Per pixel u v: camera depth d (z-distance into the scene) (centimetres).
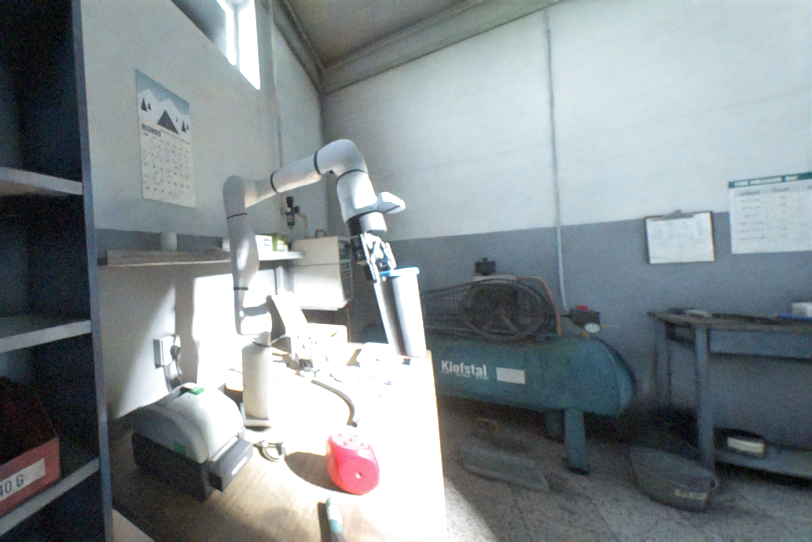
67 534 61.7
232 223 91.3
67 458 52.8
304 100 256.8
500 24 221.5
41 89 61.0
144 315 98.6
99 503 53.4
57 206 58.7
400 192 266.1
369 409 91.7
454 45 239.6
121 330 90.8
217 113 141.5
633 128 188.2
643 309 188.5
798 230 157.3
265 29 194.3
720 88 169.4
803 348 139.3
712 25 170.2
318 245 192.1
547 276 213.3
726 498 149.7
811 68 153.7
